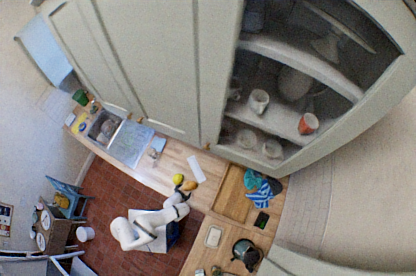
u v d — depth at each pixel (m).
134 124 1.369
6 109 0.506
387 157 0.260
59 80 0.951
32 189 0.986
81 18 0.220
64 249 1.216
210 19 0.185
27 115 0.815
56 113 1.230
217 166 1.194
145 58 0.326
